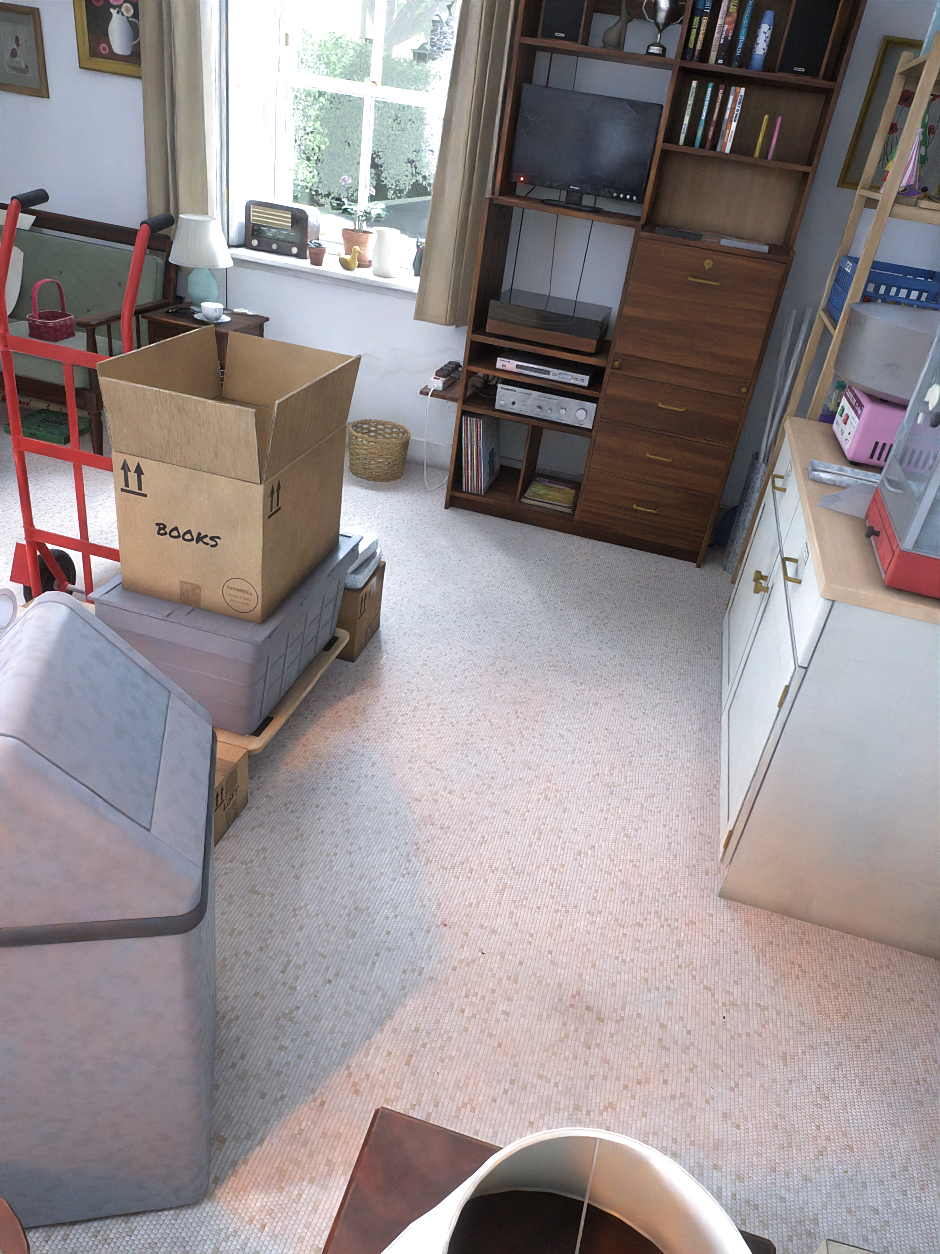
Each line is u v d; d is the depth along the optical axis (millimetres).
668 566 3471
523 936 1790
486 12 3078
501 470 3903
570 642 2847
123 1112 1124
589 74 3209
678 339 3100
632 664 2781
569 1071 1547
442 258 3500
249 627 1867
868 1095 1588
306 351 2082
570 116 3067
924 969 1863
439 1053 1542
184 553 1843
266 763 2136
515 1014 1631
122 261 3682
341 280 3772
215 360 2101
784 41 2805
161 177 3663
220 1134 1373
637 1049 1603
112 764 960
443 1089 1486
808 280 3340
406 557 3215
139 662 1140
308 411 1816
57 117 3769
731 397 3164
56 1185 1177
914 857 1786
